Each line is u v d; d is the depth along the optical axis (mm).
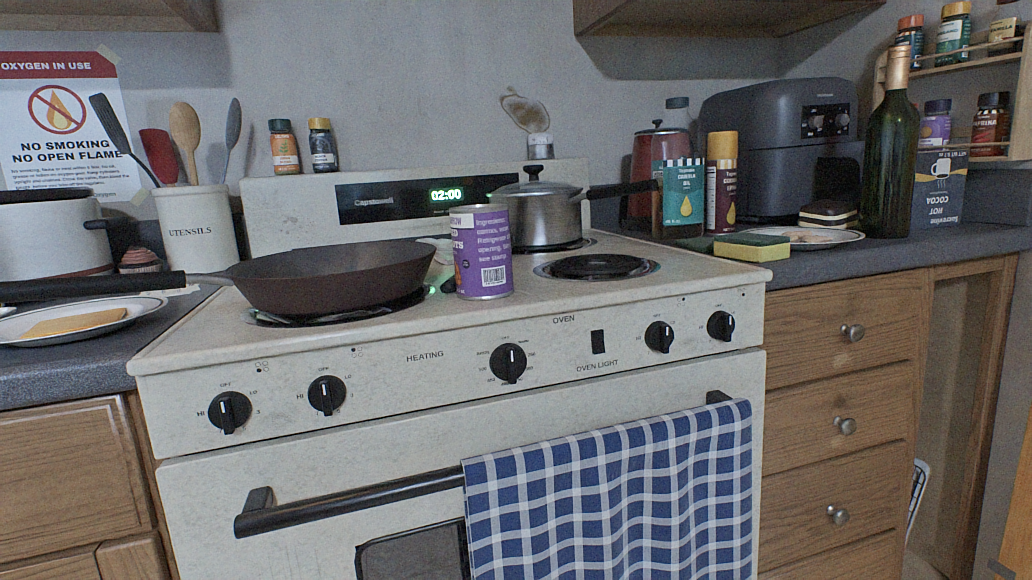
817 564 895
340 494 523
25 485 516
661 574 653
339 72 1087
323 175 1046
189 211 919
